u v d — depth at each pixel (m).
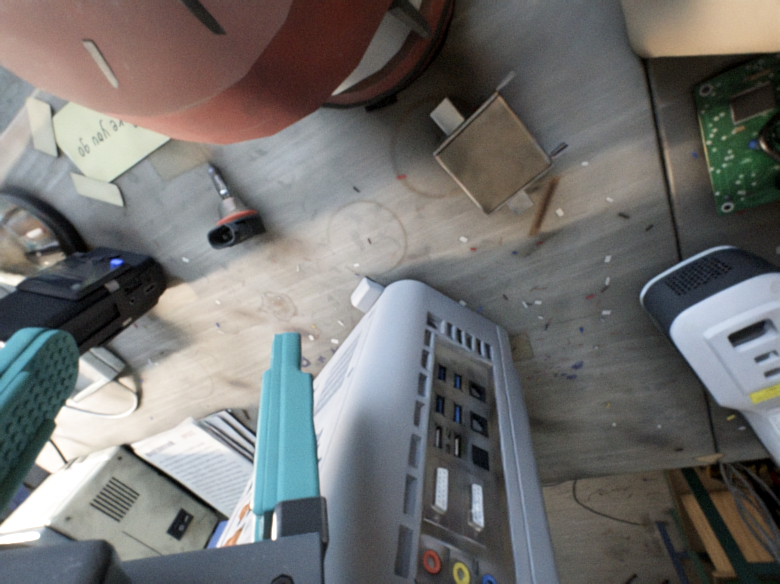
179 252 0.302
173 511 0.531
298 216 0.265
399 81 0.161
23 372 0.103
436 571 0.131
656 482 1.826
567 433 0.349
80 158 0.266
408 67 0.156
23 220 0.277
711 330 0.200
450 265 0.267
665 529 1.969
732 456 0.329
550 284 0.262
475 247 0.255
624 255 0.241
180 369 0.394
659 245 0.233
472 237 0.251
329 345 0.335
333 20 0.057
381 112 0.216
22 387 0.101
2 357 0.105
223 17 0.050
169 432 0.437
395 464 0.149
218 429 0.433
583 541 2.270
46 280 0.253
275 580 0.066
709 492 1.497
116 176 0.271
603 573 2.465
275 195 0.258
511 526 0.155
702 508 0.946
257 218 0.260
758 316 0.189
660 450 0.341
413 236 0.258
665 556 2.209
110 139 0.254
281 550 0.071
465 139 0.190
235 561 0.068
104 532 0.455
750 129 0.183
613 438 0.342
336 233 0.267
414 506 0.140
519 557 0.146
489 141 0.189
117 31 0.051
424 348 0.214
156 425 0.471
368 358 0.207
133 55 0.054
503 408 0.211
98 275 0.265
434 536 0.140
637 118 0.197
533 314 0.279
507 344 0.269
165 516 0.519
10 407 0.096
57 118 0.251
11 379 0.100
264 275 0.301
